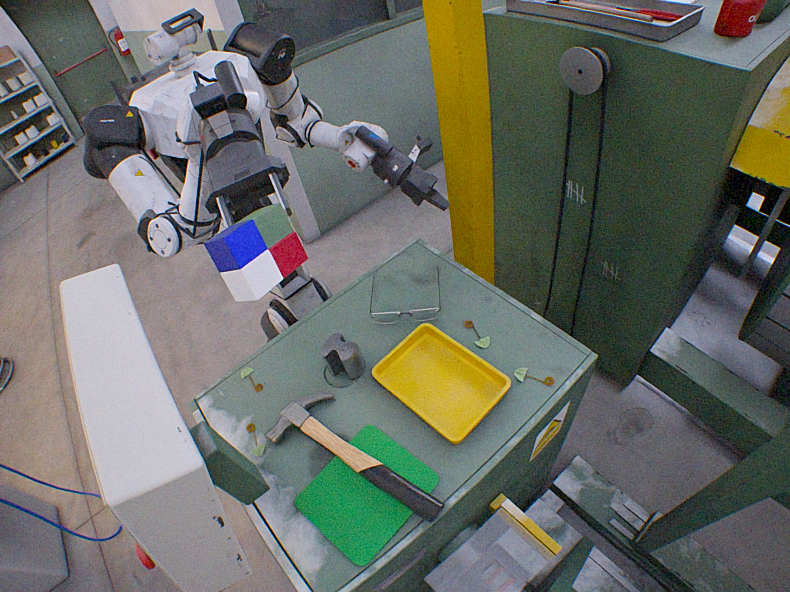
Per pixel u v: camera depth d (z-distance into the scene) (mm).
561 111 1057
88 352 389
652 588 1087
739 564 1061
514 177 1369
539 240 1455
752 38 717
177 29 701
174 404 357
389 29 2109
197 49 2055
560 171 1193
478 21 793
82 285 478
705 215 917
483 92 916
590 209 1185
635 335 1316
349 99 2211
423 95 2512
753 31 744
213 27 1684
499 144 1329
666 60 733
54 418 2015
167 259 2769
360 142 1046
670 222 975
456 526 721
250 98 643
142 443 317
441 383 748
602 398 1588
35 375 2277
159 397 359
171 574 364
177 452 316
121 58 5397
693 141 795
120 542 1499
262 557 1413
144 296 2555
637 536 1086
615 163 1018
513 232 1547
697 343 1636
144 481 289
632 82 835
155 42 688
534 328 791
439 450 671
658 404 1510
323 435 700
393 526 598
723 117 704
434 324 842
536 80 1056
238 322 2239
